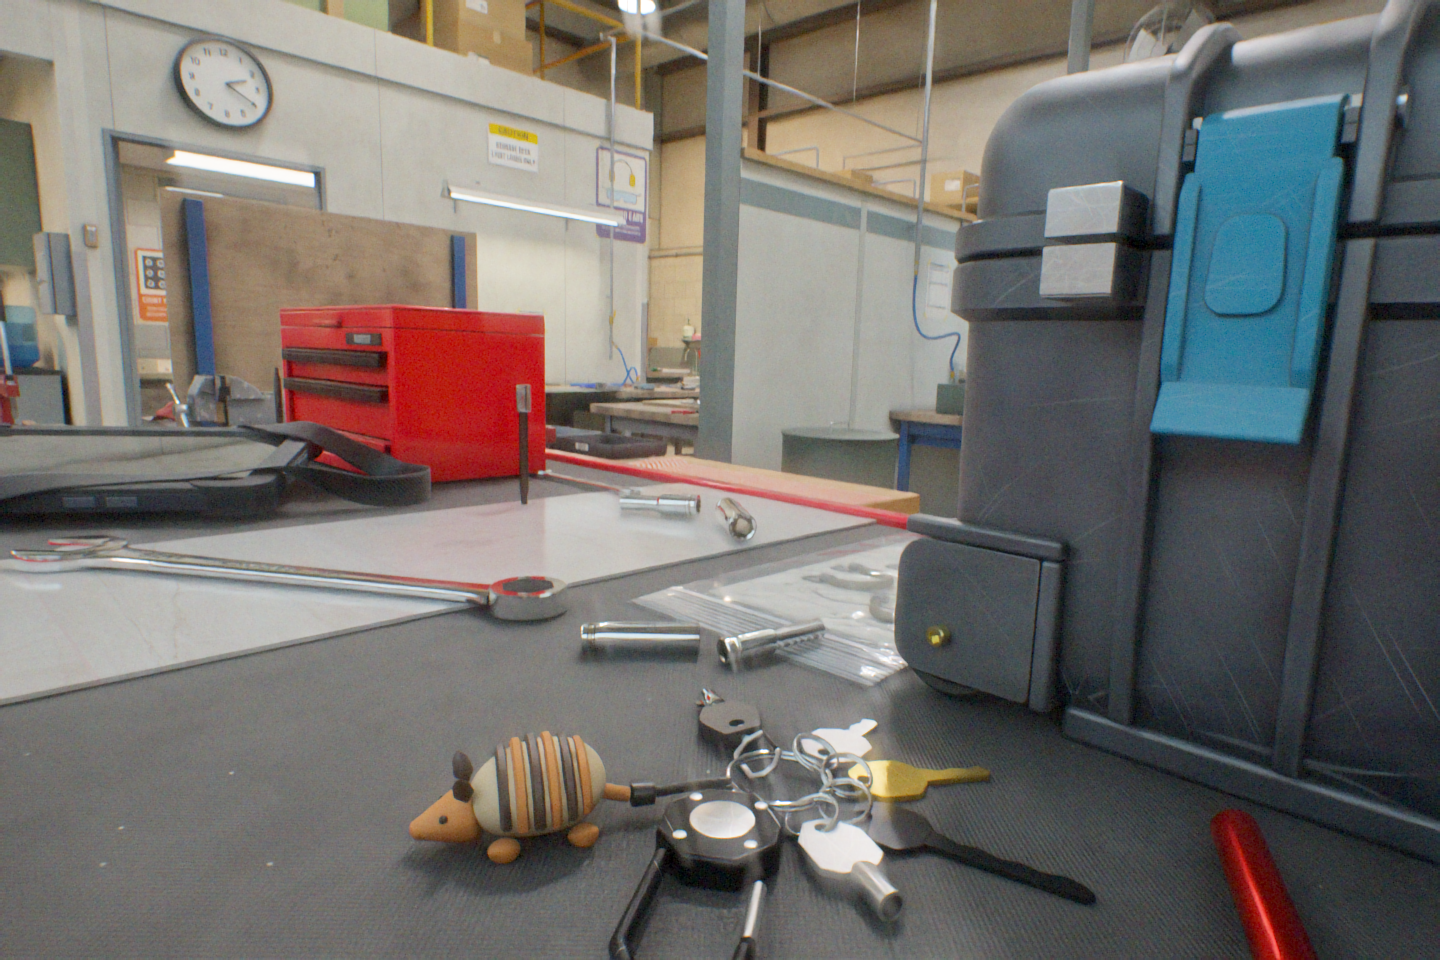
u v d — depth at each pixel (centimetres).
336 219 247.3
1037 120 27.3
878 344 406.3
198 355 225.1
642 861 21.4
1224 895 20.8
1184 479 25.3
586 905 19.6
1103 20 696.3
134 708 29.0
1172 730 26.6
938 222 429.9
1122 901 20.5
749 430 347.7
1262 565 24.1
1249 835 20.7
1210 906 20.4
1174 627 25.9
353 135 456.2
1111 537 27.0
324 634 36.4
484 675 33.1
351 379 80.3
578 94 551.4
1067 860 22.1
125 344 395.4
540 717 29.5
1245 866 19.7
